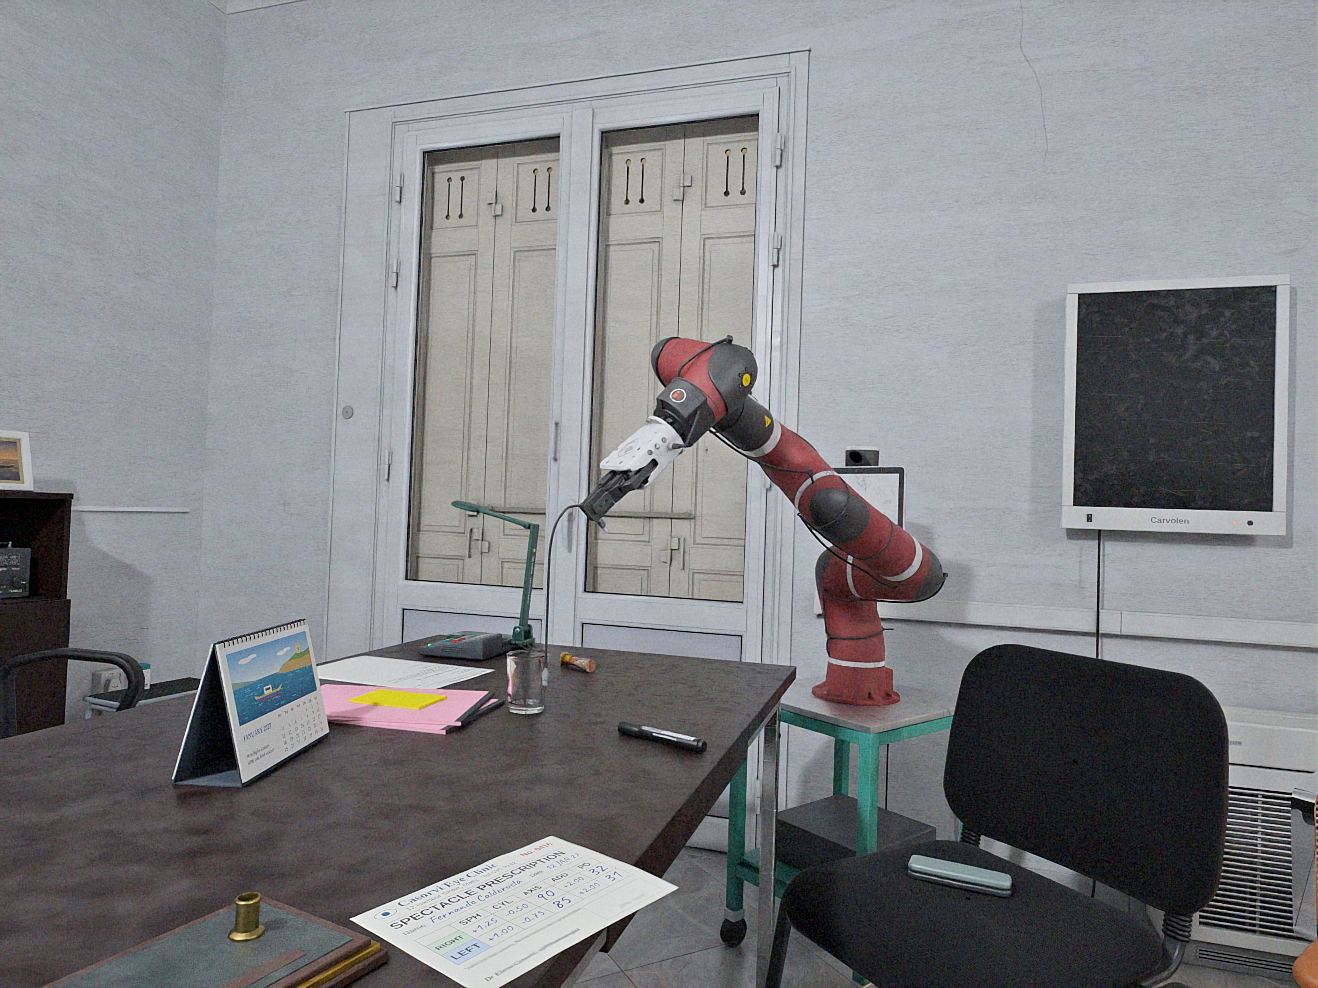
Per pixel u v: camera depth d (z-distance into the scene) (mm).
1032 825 1447
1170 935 1226
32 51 2565
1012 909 1237
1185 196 2240
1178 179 2246
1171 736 1271
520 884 671
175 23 3049
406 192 2963
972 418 2384
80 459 2747
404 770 947
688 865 2465
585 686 1427
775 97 2569
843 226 2513
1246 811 1970
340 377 3031
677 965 1921
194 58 3132
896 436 2446
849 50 2525
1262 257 2181
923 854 1429
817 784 2481
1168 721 1281
